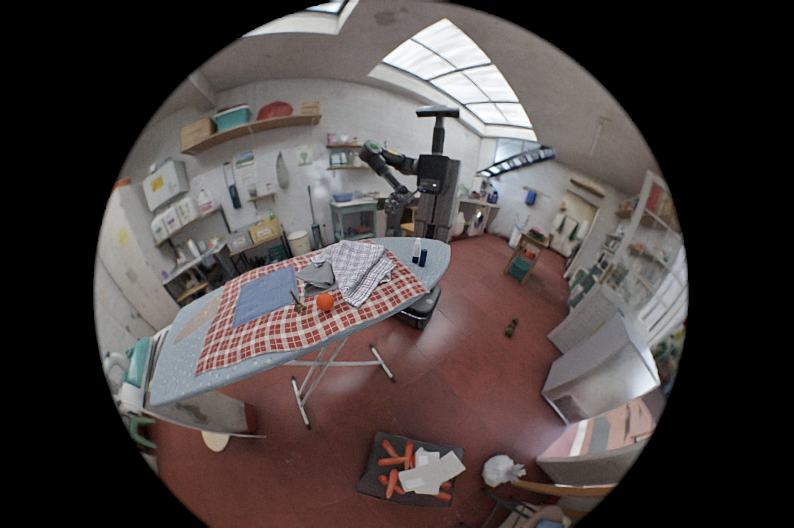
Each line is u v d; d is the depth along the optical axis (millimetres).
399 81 786
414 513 257
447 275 1906
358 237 2000
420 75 729
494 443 538
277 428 565
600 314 544
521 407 681
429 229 950
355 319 269
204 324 205
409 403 809
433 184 614
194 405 198
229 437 371
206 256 802
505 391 805
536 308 1486
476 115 1489
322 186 1631
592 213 1984
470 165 2563
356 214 2194
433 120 1562
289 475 353
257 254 1621
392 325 1285
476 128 1748
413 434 656
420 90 957
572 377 480
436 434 648
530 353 1021
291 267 395
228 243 1015
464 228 2928
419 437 640
